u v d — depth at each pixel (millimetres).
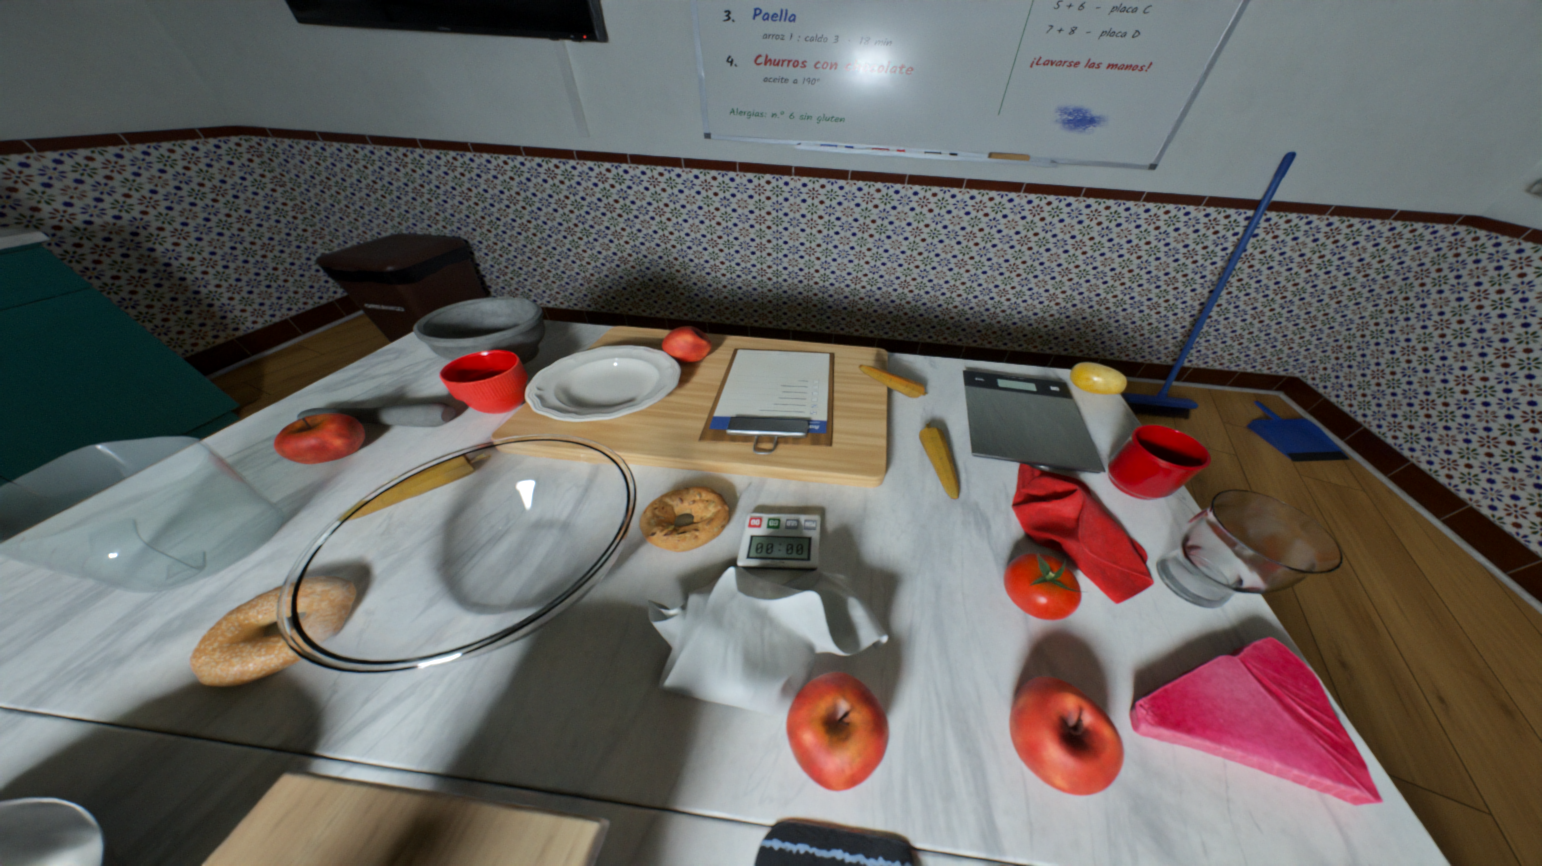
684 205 1814
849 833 302
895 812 313
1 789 300
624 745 336
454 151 1763
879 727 311
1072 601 411
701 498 508
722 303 2130
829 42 1392
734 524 505
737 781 322
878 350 799
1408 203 1537
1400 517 1526
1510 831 868
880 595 444
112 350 1284
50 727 328
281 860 209
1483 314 1482
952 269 1882
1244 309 1864
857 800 317
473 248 2067
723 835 299
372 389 673
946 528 516
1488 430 1427
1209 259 1736
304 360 1958
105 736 325
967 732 354
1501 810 893
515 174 1801
